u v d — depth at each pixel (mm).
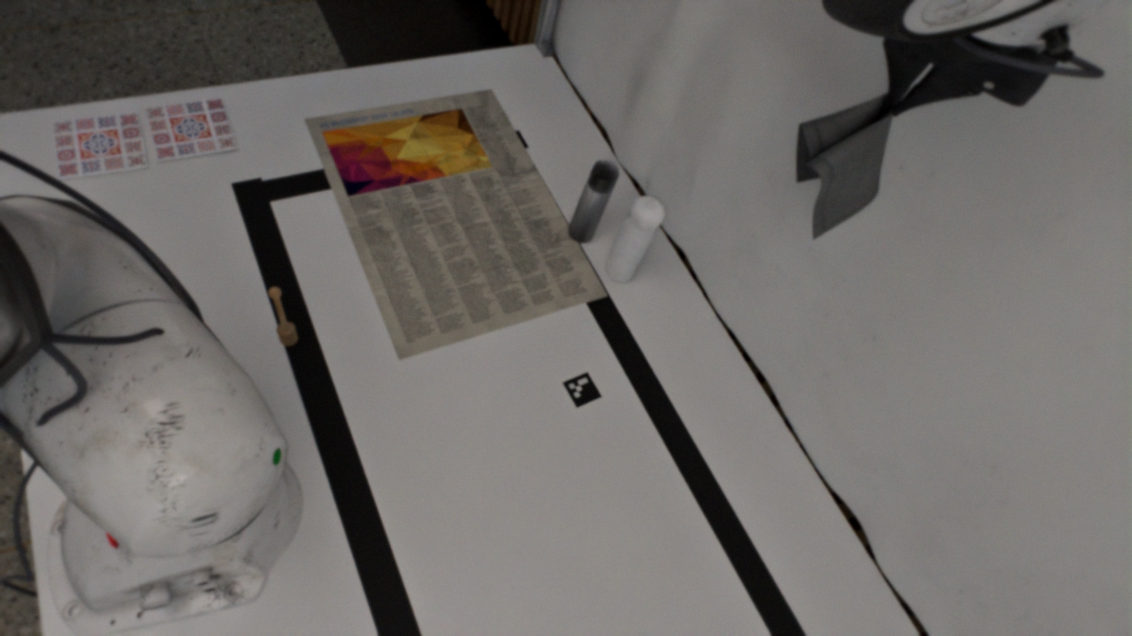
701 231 942
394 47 2215
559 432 807
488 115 1058
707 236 931
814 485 840
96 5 2044
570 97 1119
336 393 777
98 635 609
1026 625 654
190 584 629
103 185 856
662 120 946
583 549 742
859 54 638
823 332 787
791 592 764
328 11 2240
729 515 796
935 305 640
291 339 785
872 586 787
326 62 2117
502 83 1103
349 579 680
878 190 620
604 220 995
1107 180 487
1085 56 481
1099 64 476
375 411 775
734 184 852
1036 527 609
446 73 1089
